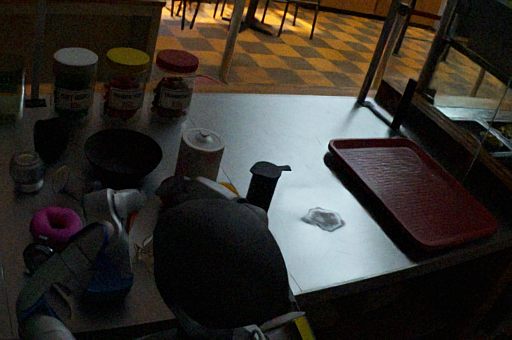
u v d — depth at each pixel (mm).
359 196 1295
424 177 1441
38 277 645
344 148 1455
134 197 803
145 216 1024
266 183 896
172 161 1212
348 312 1545
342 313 1535
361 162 1413
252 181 910
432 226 1236
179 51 1335
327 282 999
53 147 1056
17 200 952
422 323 1573
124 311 811
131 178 1065
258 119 1504
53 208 909
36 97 1277
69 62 1131
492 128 2091
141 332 812
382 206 1236
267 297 428
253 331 581
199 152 1078
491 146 1937
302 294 956
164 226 467
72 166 1093
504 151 1982
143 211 1035
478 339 1994
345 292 1028
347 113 1710
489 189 1492
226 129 1406
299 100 1695
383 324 1533
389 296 1581
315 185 1285
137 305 830
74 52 1183
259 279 424
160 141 1271
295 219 1147
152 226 1005
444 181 1455
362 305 1548
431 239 1187
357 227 1180
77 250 665
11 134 1126
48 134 1042
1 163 1029
